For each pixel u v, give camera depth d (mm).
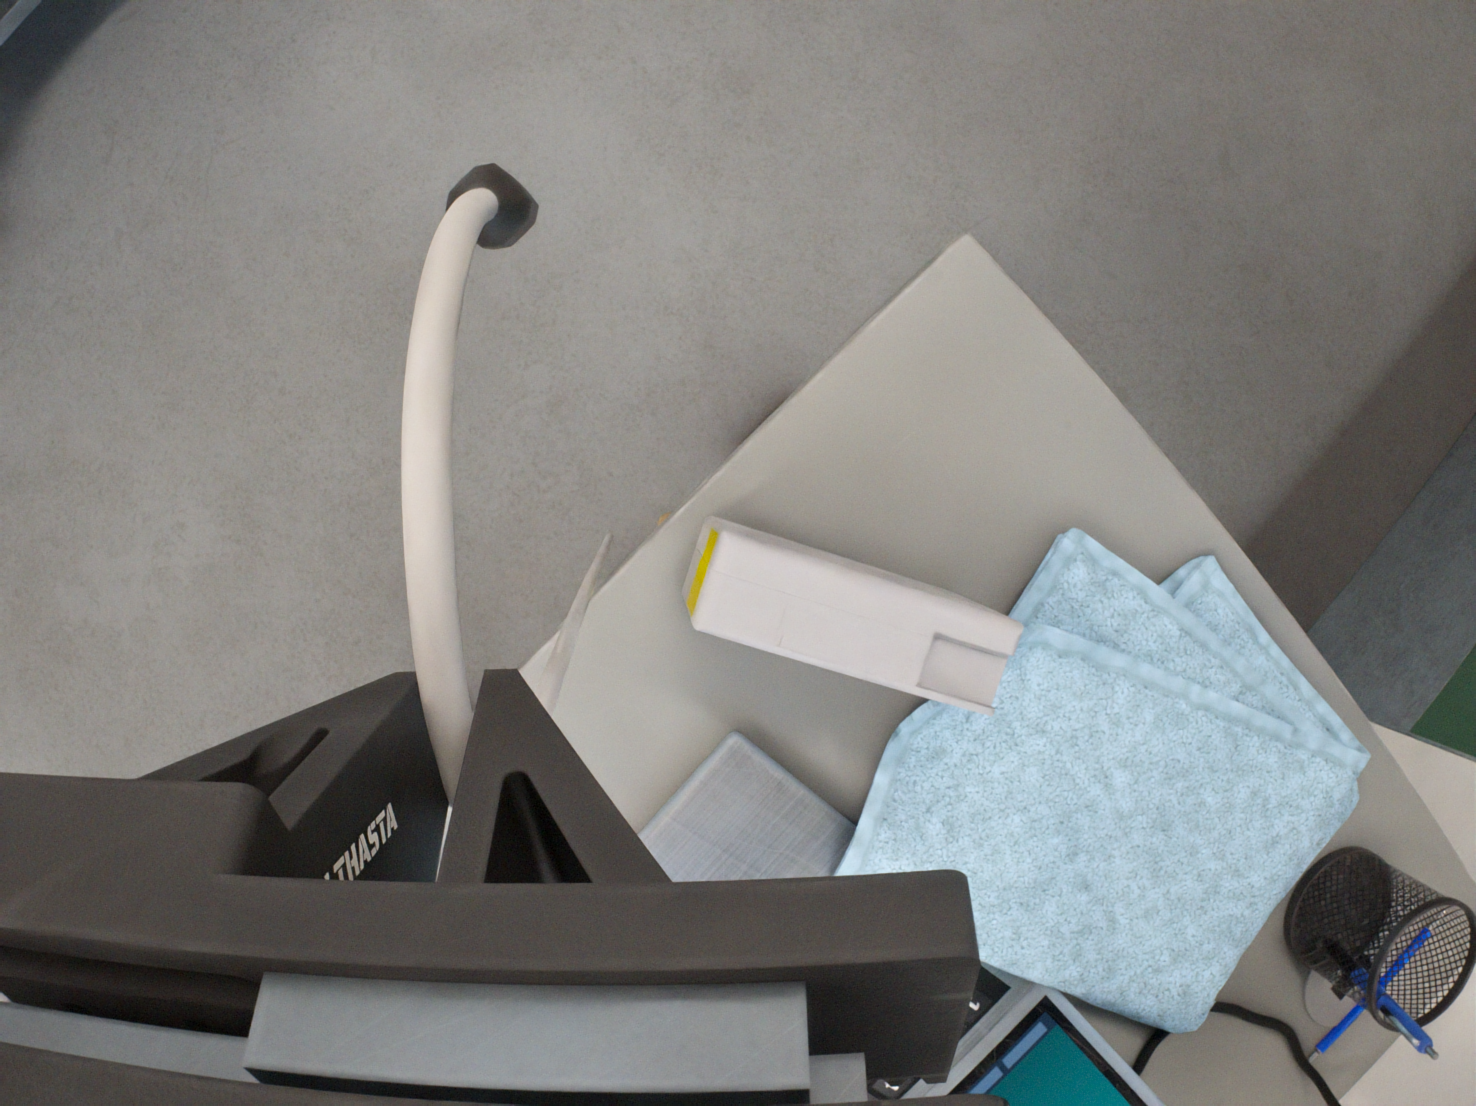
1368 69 1291
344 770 99
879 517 520
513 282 1202
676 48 1193
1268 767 524
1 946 79
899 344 513
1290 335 1313
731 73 1203
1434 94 1307
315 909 72
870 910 71
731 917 71
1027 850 513
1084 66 1247
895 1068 82
